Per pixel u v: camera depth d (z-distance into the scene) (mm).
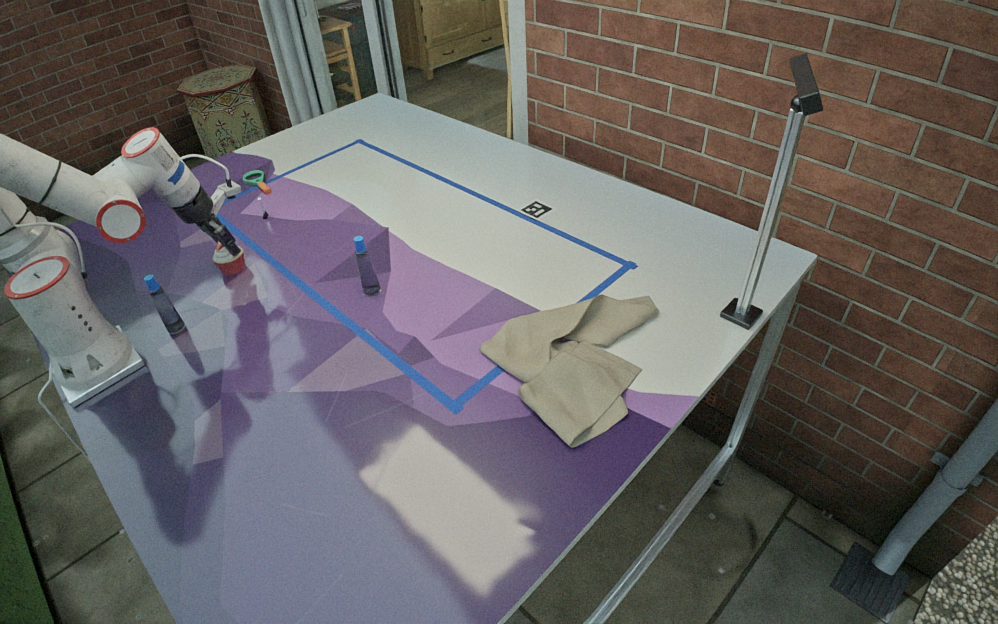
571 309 1070
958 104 943
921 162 1042
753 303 1095
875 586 1499
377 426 919
